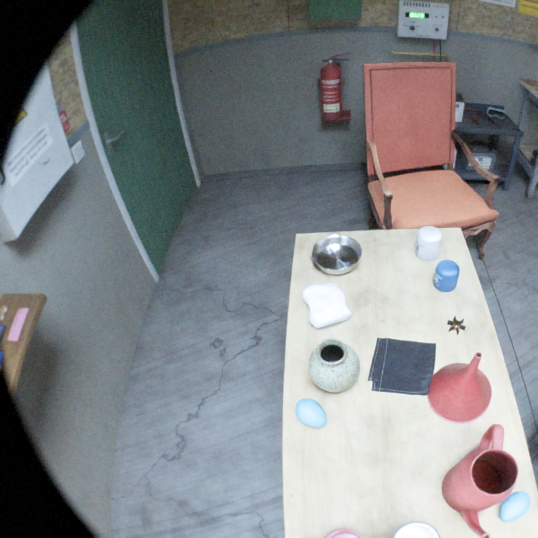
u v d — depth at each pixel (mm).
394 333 950
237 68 2310
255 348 1814
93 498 931
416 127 2102
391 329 958
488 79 2597
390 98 1950
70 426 968
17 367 528
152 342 1767
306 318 970
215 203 2667
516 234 2526
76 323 1181
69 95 984
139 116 1722
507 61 2474
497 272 2259
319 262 1098
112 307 1525
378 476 687
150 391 1555
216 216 2554
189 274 2143
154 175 2030
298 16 2087
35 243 900
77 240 1223
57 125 853
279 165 3020
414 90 1963
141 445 1333
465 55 2437
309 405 739
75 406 1049
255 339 1852
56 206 1040
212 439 1437
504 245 2438
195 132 2639
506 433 758
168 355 1724
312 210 2617
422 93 1989
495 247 2419
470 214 2012
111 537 910
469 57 2451
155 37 1670
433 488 669
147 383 1584
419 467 704
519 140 2561
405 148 2161
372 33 2264
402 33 2190
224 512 1191
